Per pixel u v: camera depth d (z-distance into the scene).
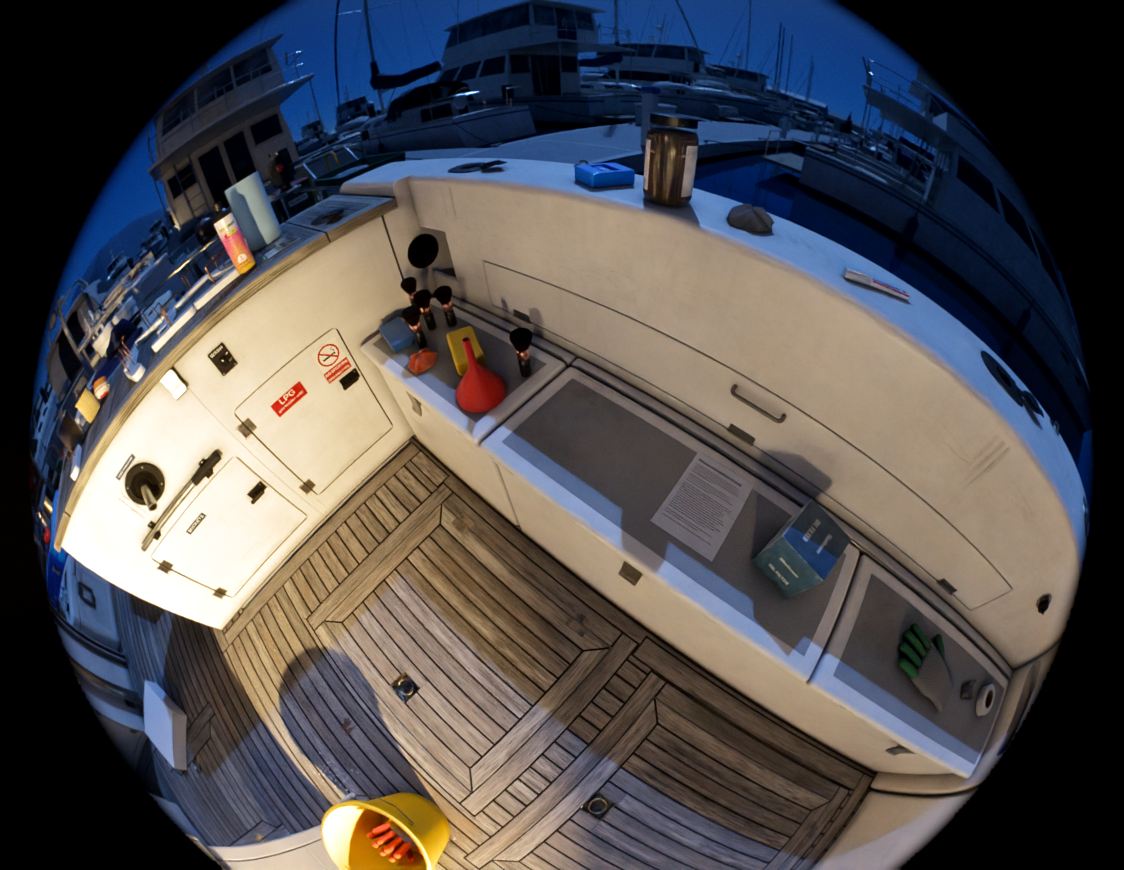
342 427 1.048
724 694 0.813
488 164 0.638
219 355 0.600
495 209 0.654
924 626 0.432
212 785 0.516
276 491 0.936
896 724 0.346
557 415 0.738
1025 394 0.246
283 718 0.757
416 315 0.790
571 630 0.948
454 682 0.872
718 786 0.664
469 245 0.798
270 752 0.678
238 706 0.747
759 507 0.607
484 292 0.905
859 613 0.477
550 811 0.663
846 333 0.381
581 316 0.735
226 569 0.856
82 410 0.357
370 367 1.020
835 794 0.562
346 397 1.004
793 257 0.394
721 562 0.559
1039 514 0.207
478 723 0.807
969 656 0.360
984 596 0.354
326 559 1.070
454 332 0.836
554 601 0.995
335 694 0.826
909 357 0.325
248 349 0.666
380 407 1.139
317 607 0.979
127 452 0.455
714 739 0.745
